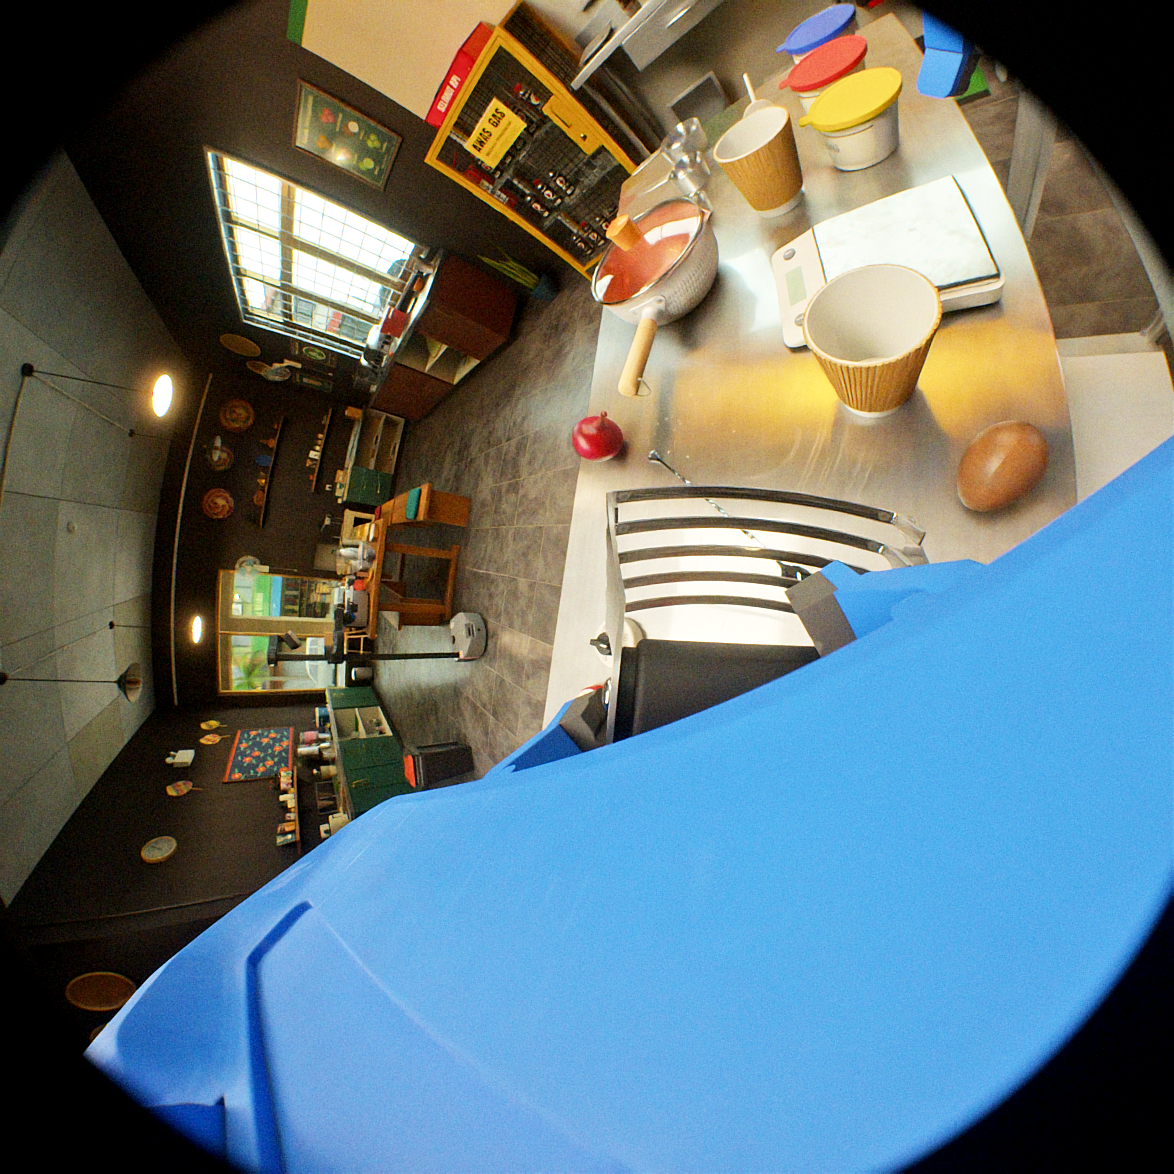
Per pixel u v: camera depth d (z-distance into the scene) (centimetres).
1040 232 33.3
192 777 251.7
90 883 103.8
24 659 114.6
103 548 212.9
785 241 29.5
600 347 55.1
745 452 34.9
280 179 114.0
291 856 216.2
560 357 202.5
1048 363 12.9
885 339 21.1
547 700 57.3
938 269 16.4
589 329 182.5
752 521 13.9
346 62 62.5
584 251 168.0
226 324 249.6
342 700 456.8
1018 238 12.1
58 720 143.8
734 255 35.1
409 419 541.2
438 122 84.2
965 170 13.3
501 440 250.2
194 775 255.7
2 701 91.7
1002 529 16.8
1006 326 14.8
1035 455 12.4
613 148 95.1
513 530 221.8
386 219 162.1
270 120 79.1
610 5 48.3
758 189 26.5
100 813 155.5
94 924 84.2
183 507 348.9
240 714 403.2
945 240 15.3
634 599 45.5
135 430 233.6
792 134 19.8
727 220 35.5
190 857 169.2
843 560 26.8
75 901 87.3
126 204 90.0
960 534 19.3
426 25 53.8
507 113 81.3
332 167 116.4
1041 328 12.7
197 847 181.0
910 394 20.6
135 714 274.5
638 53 54.3
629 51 54.0
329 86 71.4
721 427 37.3
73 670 169.5
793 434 30.7
